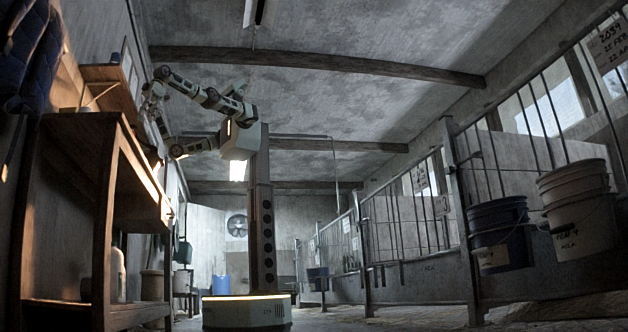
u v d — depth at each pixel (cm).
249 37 320.3
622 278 86.0
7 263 91.5
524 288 133.0
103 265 101.0
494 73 381.3
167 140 230.5
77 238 159.7
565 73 300.4
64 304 94.5
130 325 127.1
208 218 733.4
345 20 307.0
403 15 302.0
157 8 268.6
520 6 280.0
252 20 291.4
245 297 183.3
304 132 528.7
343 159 646.9
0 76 71.2
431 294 205.2
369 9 294.2
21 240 95.4
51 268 126.7
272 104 443.9
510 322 149.7
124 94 181.8
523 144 204.8
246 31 311.9
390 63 369.0
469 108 431.6
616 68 87.7
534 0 269.1
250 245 222.9
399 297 244.8
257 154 232.8
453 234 337.2
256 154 233.7
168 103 418.0
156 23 285.7
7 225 93.3
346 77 396.6
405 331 182.9
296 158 626.9
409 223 329.9
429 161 559.1
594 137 248.9
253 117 214.5
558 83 305.0
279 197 840.8
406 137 568.6
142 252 312.2
